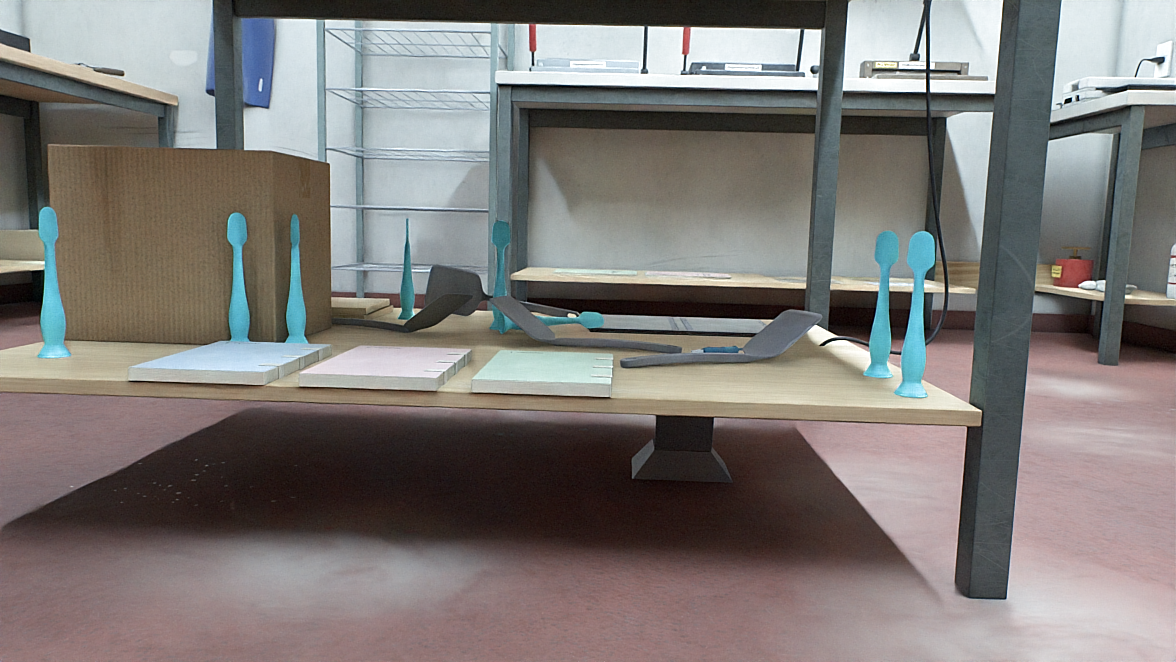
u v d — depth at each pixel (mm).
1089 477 1344
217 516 1061
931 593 893
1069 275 3007
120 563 912
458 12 1637
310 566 917
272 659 723
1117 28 3249
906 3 3267
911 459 1420
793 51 3304
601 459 1366
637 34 3319
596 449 1426
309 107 3402
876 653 762
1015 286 842
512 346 1207
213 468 1261
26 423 1497
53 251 1008
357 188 3381
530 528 1049
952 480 1305
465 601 843
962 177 3337
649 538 1026
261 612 808
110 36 3399
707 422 1256
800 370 1069
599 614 822
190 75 3405
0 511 1060
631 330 1390
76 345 1108
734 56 3315
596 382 872
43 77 2650
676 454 1277
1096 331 3196
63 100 3329
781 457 1409
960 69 2946
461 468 1295
